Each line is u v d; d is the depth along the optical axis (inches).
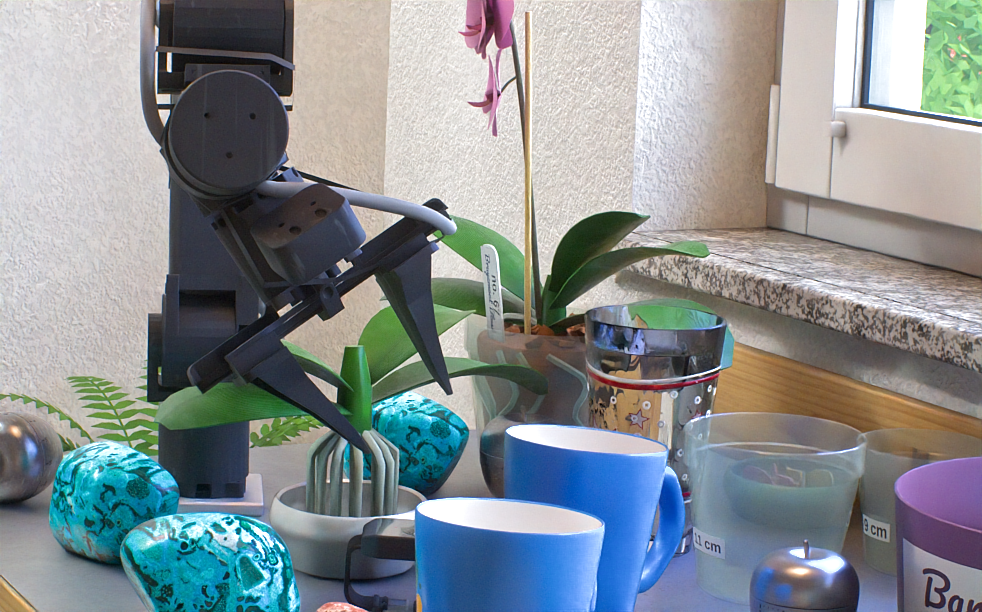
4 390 79.27
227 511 55.83
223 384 49.79
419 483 57.74
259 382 48.17
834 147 67.88
